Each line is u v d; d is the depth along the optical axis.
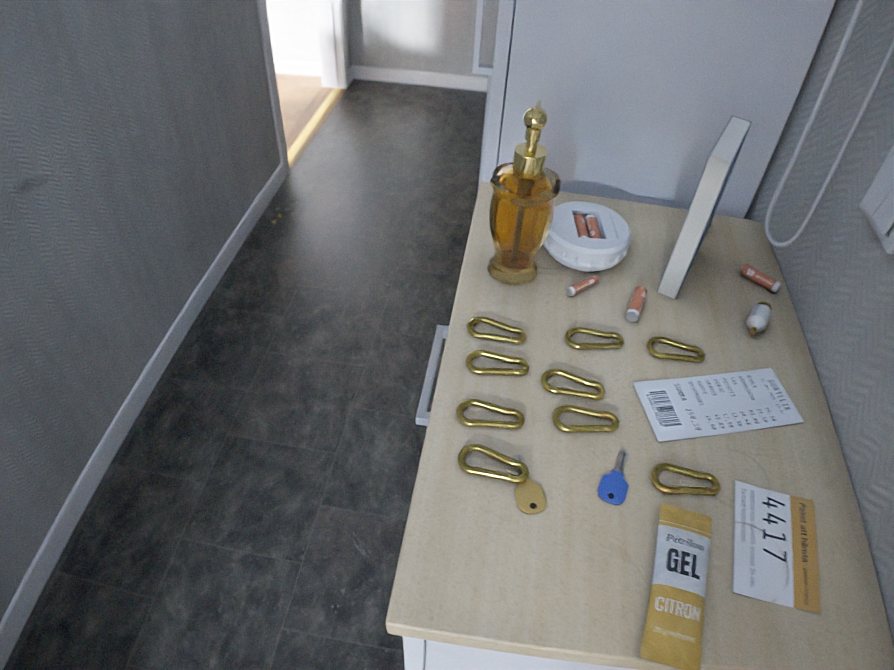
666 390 0.561
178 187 1.623
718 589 0.429
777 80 0.672
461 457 0.495
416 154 2.572
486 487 0.483
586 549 0.450
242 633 1.204
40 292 1.145
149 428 1.544
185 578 1.276
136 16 1.280
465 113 2.871
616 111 0.741
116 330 1.436
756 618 0.414
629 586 0.430
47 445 1.223
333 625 1.230
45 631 1.161
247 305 1.882
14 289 1.069
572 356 0.587
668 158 0.777
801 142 0.598
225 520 1.380
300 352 1.756
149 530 1.348
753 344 0.611
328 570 1.314
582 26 0.669
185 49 1.519
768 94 0.687
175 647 1.171
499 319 0.618
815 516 0.474
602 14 0.655
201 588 1.264
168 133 1.523
